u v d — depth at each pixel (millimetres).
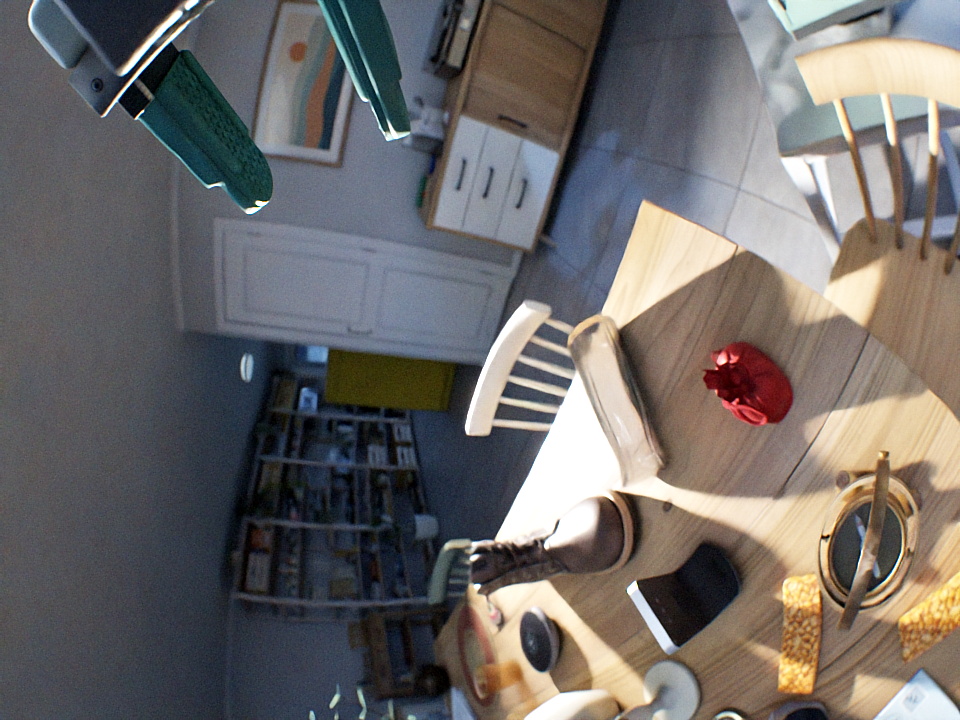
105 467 911
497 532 2260
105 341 955
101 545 760
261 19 1154
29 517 334
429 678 917
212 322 1877
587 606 451
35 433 449
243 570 2550
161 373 1565
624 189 1411
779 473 229
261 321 2002
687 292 367
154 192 1217
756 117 745
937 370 138
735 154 852
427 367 3301
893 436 117
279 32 1227
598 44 1549
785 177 679
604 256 1535
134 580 967
